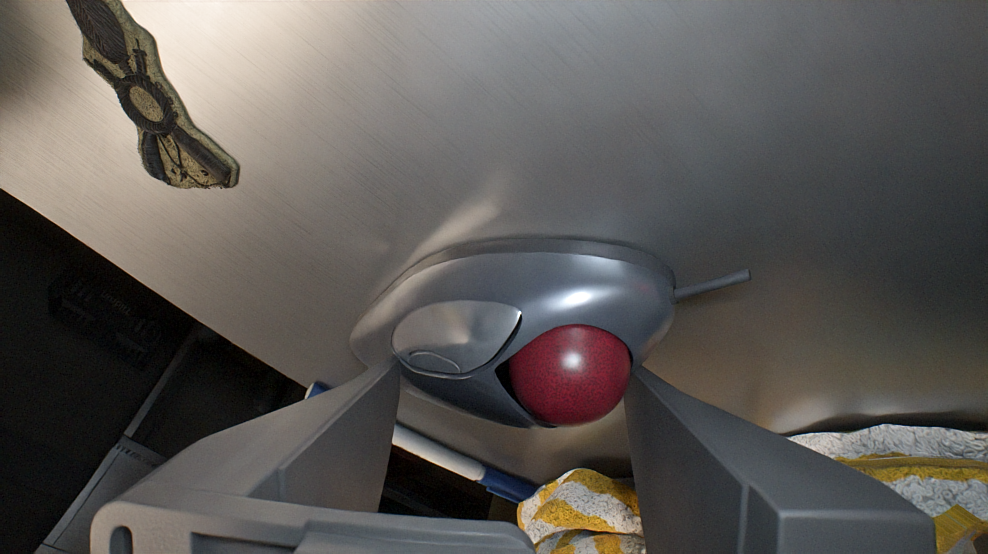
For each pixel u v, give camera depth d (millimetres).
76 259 1531
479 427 216
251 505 62
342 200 135
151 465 1490
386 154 120
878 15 72
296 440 83
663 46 86
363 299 166
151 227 173
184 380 1864
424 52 99
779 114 88
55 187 173
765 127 91
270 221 150
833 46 77
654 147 100
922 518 58
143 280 206
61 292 1461
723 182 102
